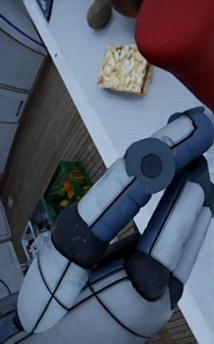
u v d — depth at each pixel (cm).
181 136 6.4
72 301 6.4
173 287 8.1
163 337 131.7
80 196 138.9
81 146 149.9
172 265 7.0
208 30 6.0
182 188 7.6
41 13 30.3
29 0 32.0
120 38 21.3
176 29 6.2
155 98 20.3
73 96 28.0
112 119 24.1
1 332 7.2
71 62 27.3
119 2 15.5
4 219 281.1
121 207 6.5
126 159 6.2
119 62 20.4
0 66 139.6
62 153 165.6
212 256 19.4
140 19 7.2
